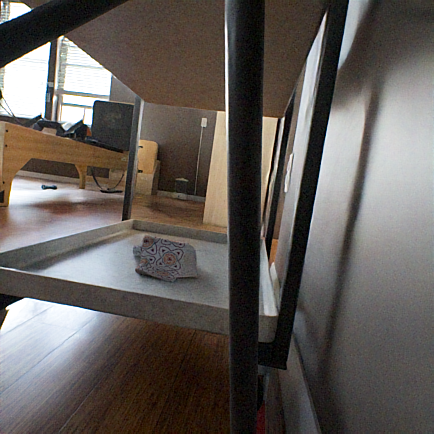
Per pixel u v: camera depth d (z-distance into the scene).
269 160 2.393
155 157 5.134
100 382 0.496
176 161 5.189
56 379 0.489
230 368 0.223
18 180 4.261
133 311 0.417
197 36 0.495
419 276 0.200
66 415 0.422
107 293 0.418
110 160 3.397
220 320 0.405
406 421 0.191
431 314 0.182
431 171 0.205
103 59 0.661
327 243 0.440
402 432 0.193
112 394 0.473
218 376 0.554
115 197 3.765
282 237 1.010
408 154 0.240
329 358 0.355
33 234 1.389
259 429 0.363
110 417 0.429
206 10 0.416
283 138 0.940
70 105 5.445
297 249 0.405
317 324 0.428
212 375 0.555
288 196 1.017
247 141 0.171
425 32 0.243
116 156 3.530
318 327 0.420
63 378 0.493
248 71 0.161
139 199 3.959
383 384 0.225
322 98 0.386
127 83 0.818
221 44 0.511
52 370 0.508
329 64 0.381
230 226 0.189
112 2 0.105
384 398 0.221
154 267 0.629
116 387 0.490
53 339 0.597
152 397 0.479
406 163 0.241
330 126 0.538
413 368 0.192
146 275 0.595
